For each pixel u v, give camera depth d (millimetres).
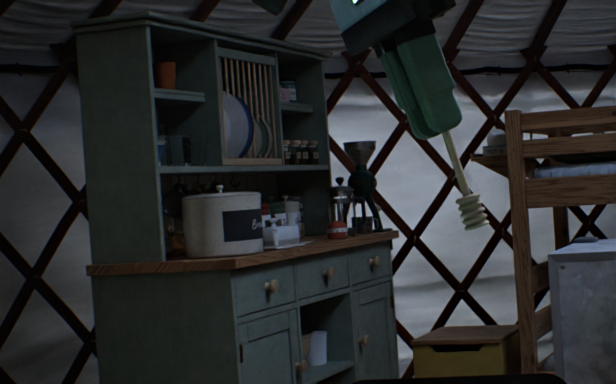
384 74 4752
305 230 4342
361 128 4793
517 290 4212
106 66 3170
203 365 3110
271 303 3301
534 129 4184
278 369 3336
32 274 3780
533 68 5047
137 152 3153
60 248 3931
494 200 5046
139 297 3161
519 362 4516
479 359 4284
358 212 4776
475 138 4961
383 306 4191
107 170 3185
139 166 3153
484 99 5029
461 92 4988
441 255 4962
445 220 4963
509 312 5067
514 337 4462
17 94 3816
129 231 3172
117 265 3155
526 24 4850
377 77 4802
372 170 4757
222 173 3673
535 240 5111
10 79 3792
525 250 4196
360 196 4150
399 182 4872
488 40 4907
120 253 3184
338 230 3836
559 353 2448
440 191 4900
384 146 4785
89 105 3193
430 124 864
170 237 3351
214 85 3512
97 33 3175
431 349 4340
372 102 4816
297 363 3432
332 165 4725
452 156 884
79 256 3990
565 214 4898
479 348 4674
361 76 4751
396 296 4863
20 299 3737
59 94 3948
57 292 3916
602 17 4905
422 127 884
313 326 3919
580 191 4141
